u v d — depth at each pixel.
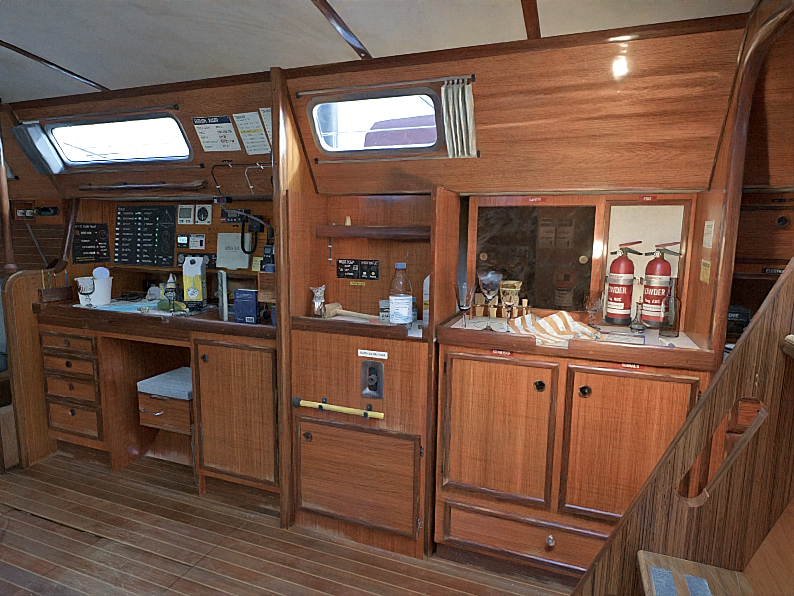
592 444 1.566
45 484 2.366
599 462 1.565
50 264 3.196
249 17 1.460
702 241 1.629
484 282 1.732
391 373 1.807
